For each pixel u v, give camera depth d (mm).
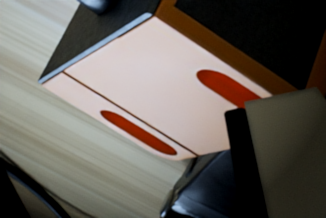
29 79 196
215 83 88
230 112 65
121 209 276
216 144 103
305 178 56
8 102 222
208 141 103
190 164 170
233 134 62
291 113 62
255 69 82
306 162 57
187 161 196
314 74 85
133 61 91
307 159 57
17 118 233
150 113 104
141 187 238
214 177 154
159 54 85
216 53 80
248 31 83
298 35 86
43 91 199
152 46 85
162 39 82
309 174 56
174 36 80
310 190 54
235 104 88
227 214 170
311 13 87
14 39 176
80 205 302
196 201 172
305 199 54
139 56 89
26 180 294
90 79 103
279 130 61
